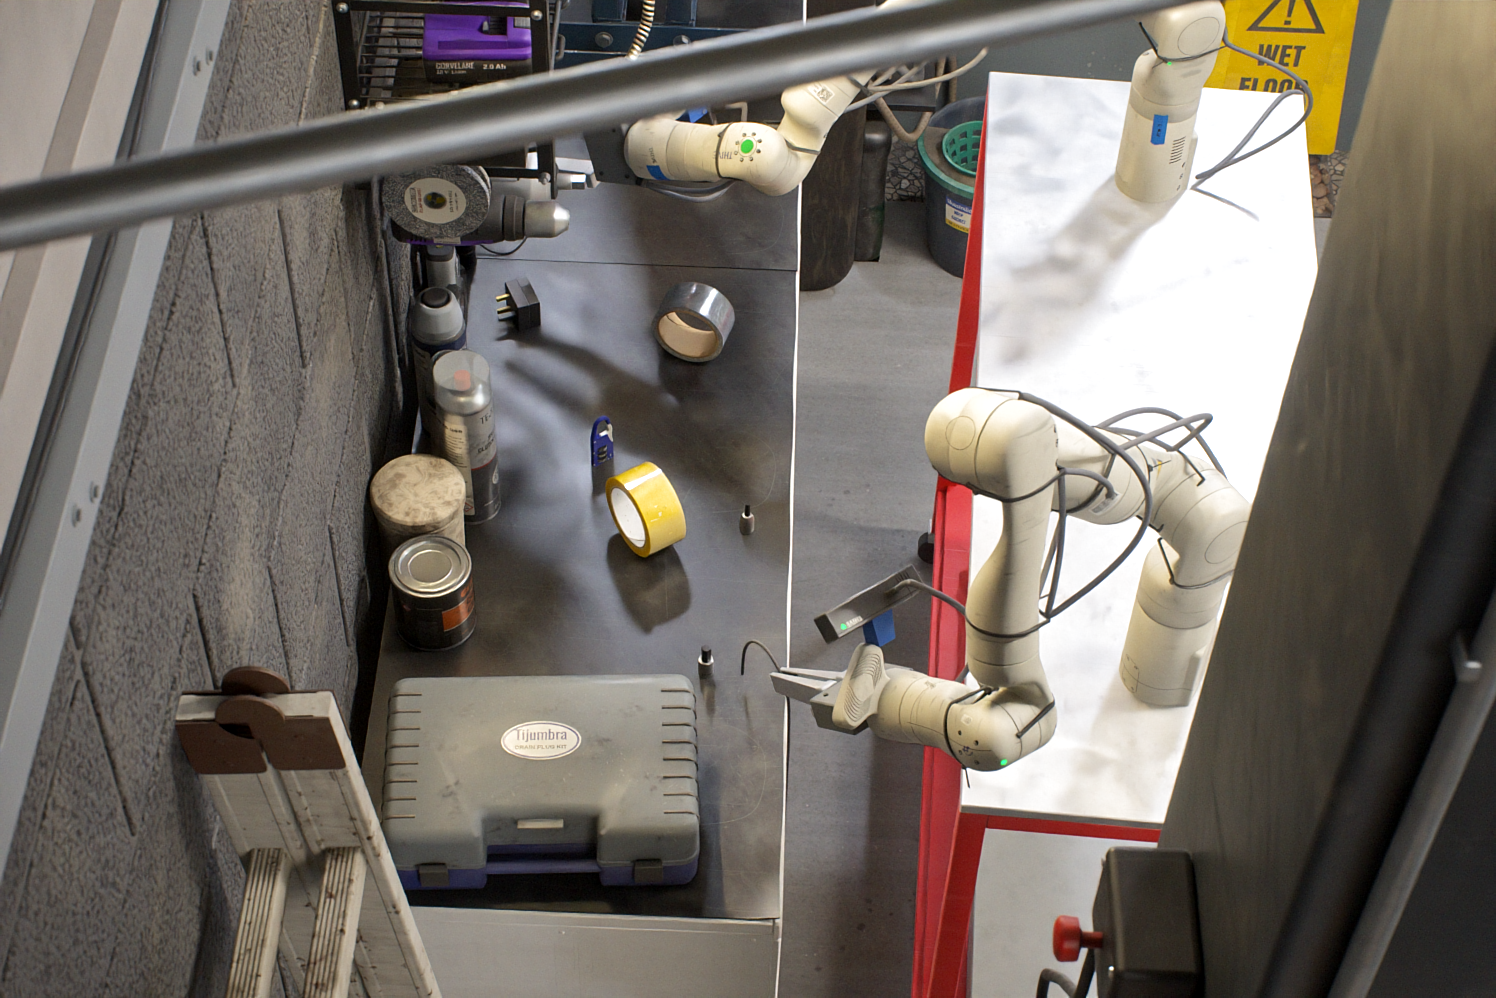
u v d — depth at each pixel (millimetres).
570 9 3669
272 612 2375
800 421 4606
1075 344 3231
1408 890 1404
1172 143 3327
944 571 4103
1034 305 3275
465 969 2783
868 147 4646
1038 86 3558
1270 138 3498
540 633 2929
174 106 1721
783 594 2975
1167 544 2754
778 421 3153
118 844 1816
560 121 771
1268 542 1574
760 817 2771
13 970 1563
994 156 3460
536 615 2946
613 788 2660
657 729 2710
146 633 1874
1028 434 2290
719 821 2767
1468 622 1253
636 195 3415
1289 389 1531
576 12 3665
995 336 3237
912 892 3963
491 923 2706
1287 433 1531
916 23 796
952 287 4841
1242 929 1605
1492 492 1177
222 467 2131
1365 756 1345
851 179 4574
